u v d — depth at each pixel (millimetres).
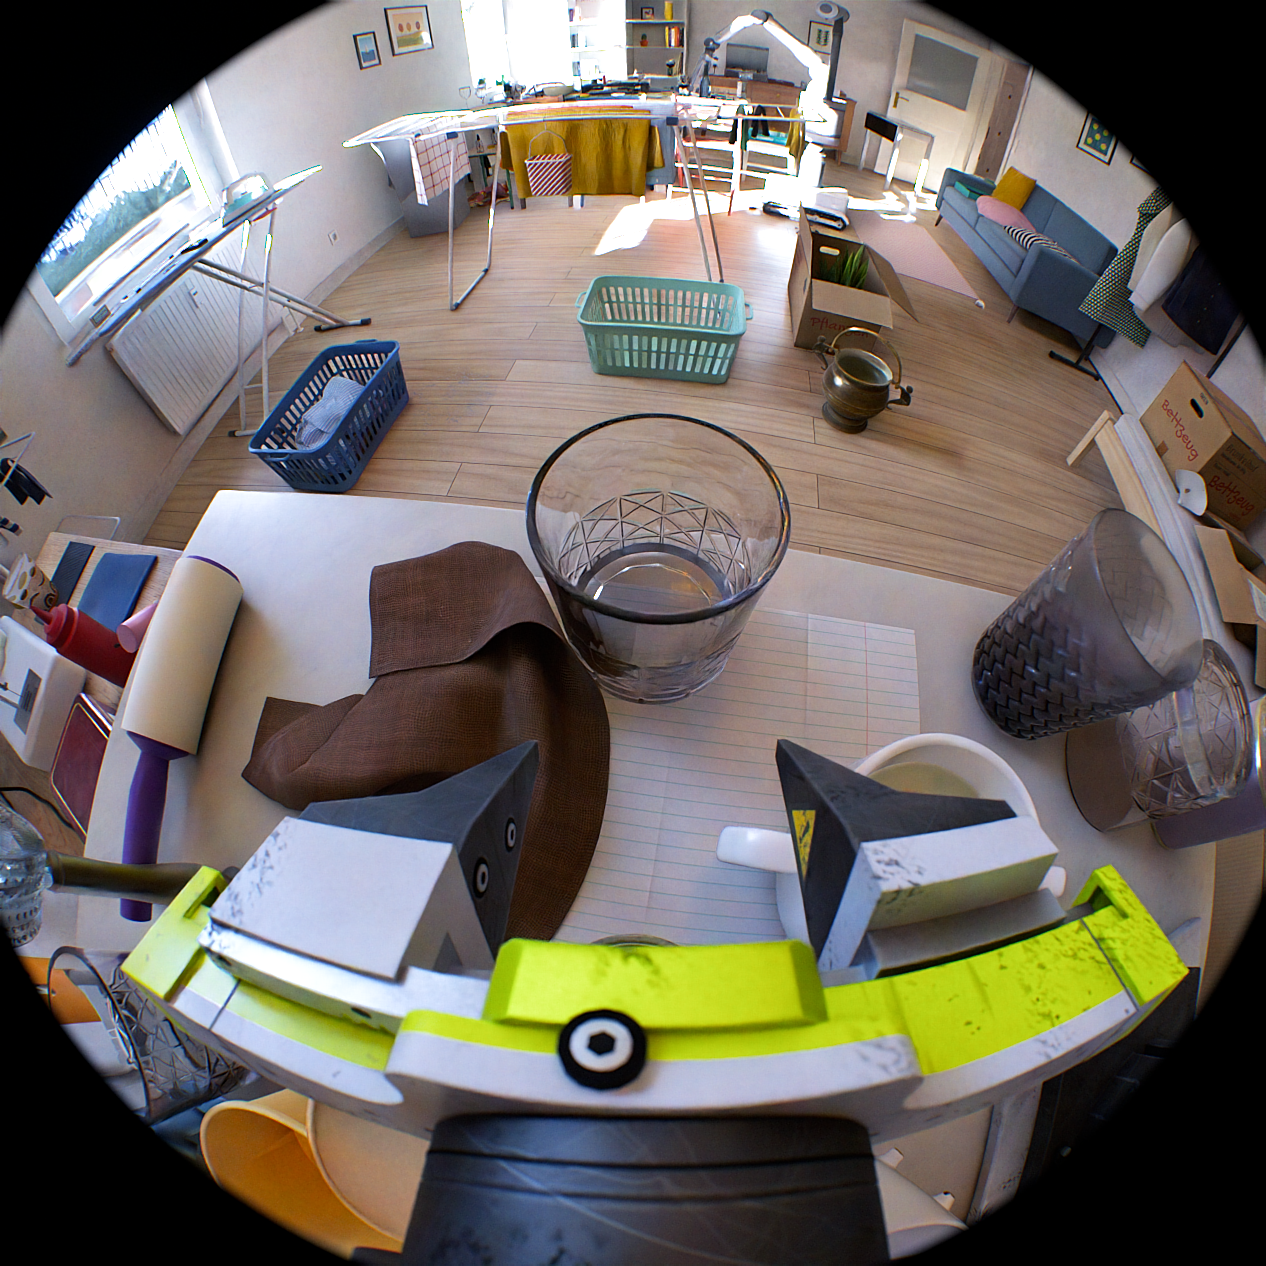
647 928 179
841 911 76
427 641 219
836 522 1414
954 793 169
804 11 2030
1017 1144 98
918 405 1667
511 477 1505
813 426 1592
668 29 2438
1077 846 177
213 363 1567
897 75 2350
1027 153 1950
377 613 225
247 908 56
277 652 233
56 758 324
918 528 1407
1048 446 1614
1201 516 985
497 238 2386
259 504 280
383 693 205
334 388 1470
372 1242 74
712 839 194
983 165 4337
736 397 1652
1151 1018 102
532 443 1567
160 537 1498
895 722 212
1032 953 52
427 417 1652
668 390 1669
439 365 1793
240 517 276
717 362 1737
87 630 321
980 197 2036
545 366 1750
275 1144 102
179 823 190
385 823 83
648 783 205
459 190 2376
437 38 1763
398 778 183
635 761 209
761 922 178
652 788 204
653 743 212
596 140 1240
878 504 1445
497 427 1607
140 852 155
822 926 85
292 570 255
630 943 147
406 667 212
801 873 102
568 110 1144
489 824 94
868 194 3034
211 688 216
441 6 1523
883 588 242
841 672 223
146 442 1404
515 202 2714
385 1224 64
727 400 1645
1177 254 756
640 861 191
